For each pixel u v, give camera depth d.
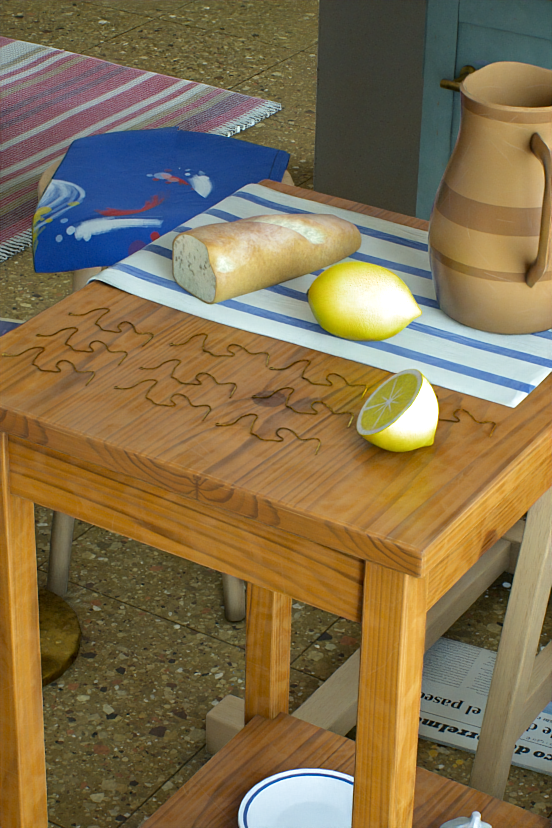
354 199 3.626
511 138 1.444
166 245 1.636
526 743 2.440
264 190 1.738
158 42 4.648
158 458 1.351
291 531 1.309
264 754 1.925
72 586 2.725
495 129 1.445
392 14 3.456
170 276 1.591
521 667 2.123
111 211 2.420
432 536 1.273
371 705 1.361
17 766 1.596
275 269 1.565
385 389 1.371
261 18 4.810
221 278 1.533
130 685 2.537
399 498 1.311
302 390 1.436
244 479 1.329
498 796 2.240
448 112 2.719
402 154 3.578
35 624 1.555
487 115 1.444
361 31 3.475
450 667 2.571
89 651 2.598
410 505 1.304
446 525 1.285
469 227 1.473
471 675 2.557
